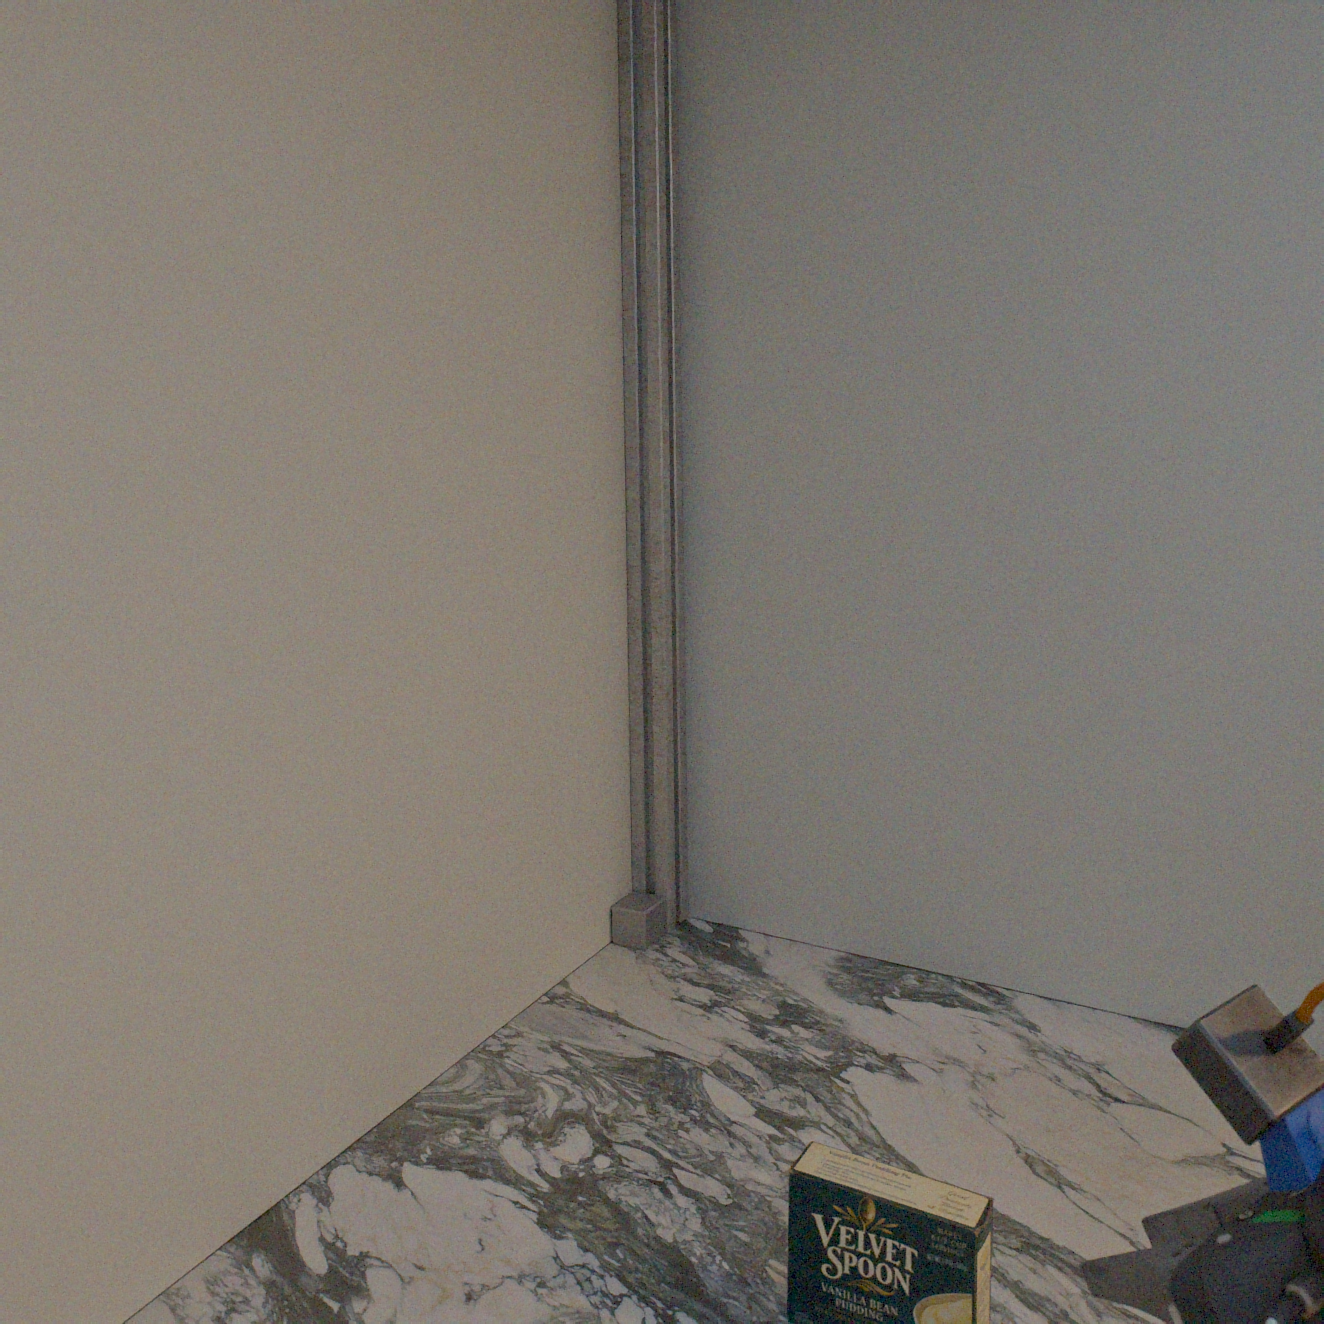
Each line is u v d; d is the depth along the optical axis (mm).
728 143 1178
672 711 1217
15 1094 684
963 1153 891
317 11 854
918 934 1147
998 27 1057
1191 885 1035
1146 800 1047
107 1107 733
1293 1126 489
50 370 691
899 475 1124
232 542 802
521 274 1058
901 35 1095
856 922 1174
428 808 972
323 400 867
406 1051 957
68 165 697
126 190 729
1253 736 1005
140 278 739
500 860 1053
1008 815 1101
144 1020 754
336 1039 893
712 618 1221
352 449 892
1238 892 1019
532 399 1076
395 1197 853
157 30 745
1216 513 1006
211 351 784
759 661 1201
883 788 1153
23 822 684
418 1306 757
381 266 913
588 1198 850
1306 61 955
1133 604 1040
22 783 683
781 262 1162
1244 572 1000
